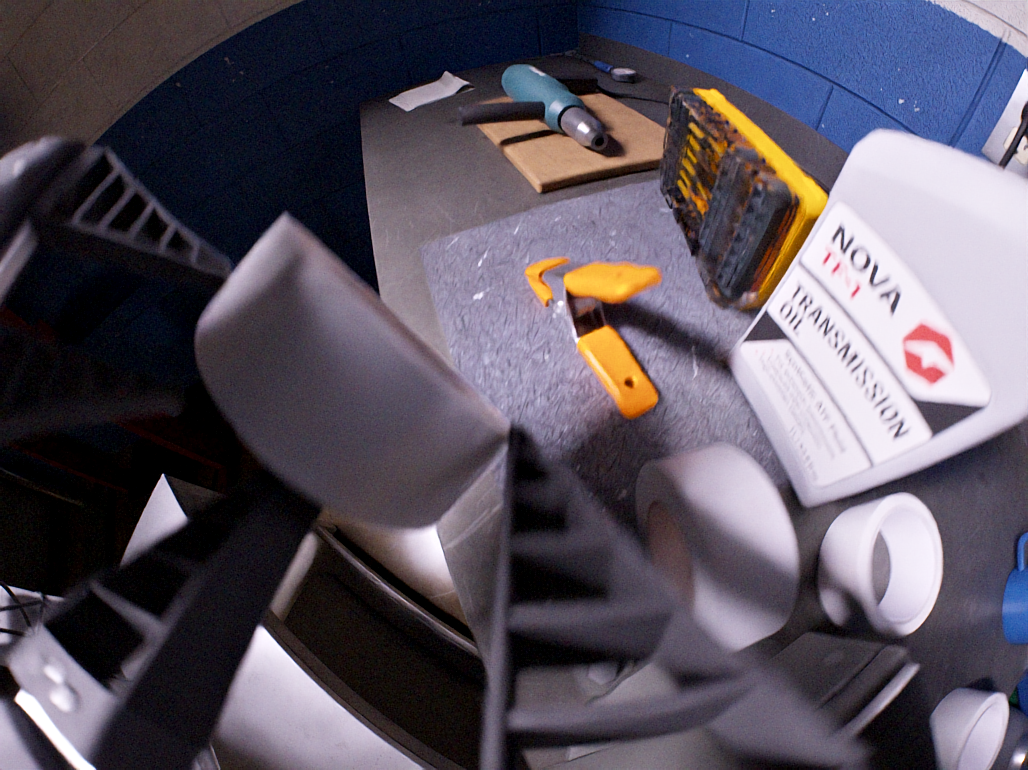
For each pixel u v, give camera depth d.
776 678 0.118
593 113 0.469
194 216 0.757
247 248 0.951
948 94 0.128
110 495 1.143
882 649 0.082
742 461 0.136
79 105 0.278
